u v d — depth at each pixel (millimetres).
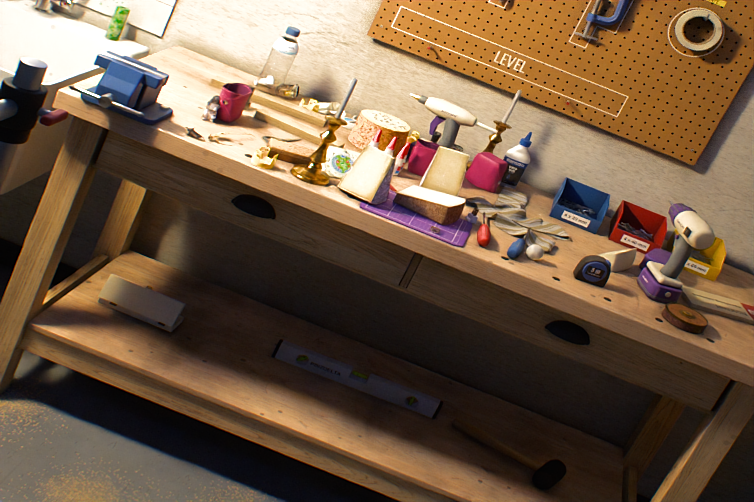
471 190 2901
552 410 3323
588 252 2790
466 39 3031
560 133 3094
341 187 2550
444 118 2921
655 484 3349
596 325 2566
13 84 1233
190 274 3265
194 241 3310
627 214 3078
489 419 3124
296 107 2939
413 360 3332
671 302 2610
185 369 2802
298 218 2581
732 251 3128
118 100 2437
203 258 3322
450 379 3255
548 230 2815
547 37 3004
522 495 2834
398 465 2756
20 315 2721
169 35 3149
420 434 2923
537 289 2499
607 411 3303
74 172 2603
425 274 2581
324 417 2832
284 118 2822
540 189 3144
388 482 2754
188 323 3010
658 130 3037
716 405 2608
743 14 2928
